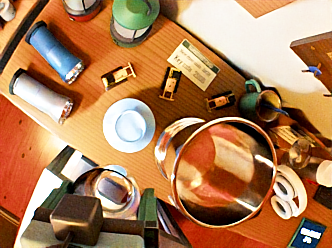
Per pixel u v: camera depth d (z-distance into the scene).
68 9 0.447
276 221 0.797
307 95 0.615
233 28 0.528
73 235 0.128
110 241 0.143
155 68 0.605
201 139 0.653
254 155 0.529
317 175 0.622
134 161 0.599
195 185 0.619
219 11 0.493
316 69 0.422
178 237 0.725
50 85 0.501
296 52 0.443
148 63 0.597
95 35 0.537
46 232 0.131
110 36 0.553
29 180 1.190
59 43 0.463
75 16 0.468
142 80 0.595
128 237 0.152
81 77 0.533
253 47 0.558
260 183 0.502
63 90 0.516
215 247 1.738
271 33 0.465
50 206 0.179
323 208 0.898
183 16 0.597
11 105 1.122
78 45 0.522
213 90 0.671
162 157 0.588
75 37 0.516
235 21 0.497
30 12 0.520
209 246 1.717
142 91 0.597
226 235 1.768
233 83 0.694
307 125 0.808
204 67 0.654
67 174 1.171
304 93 0.616
